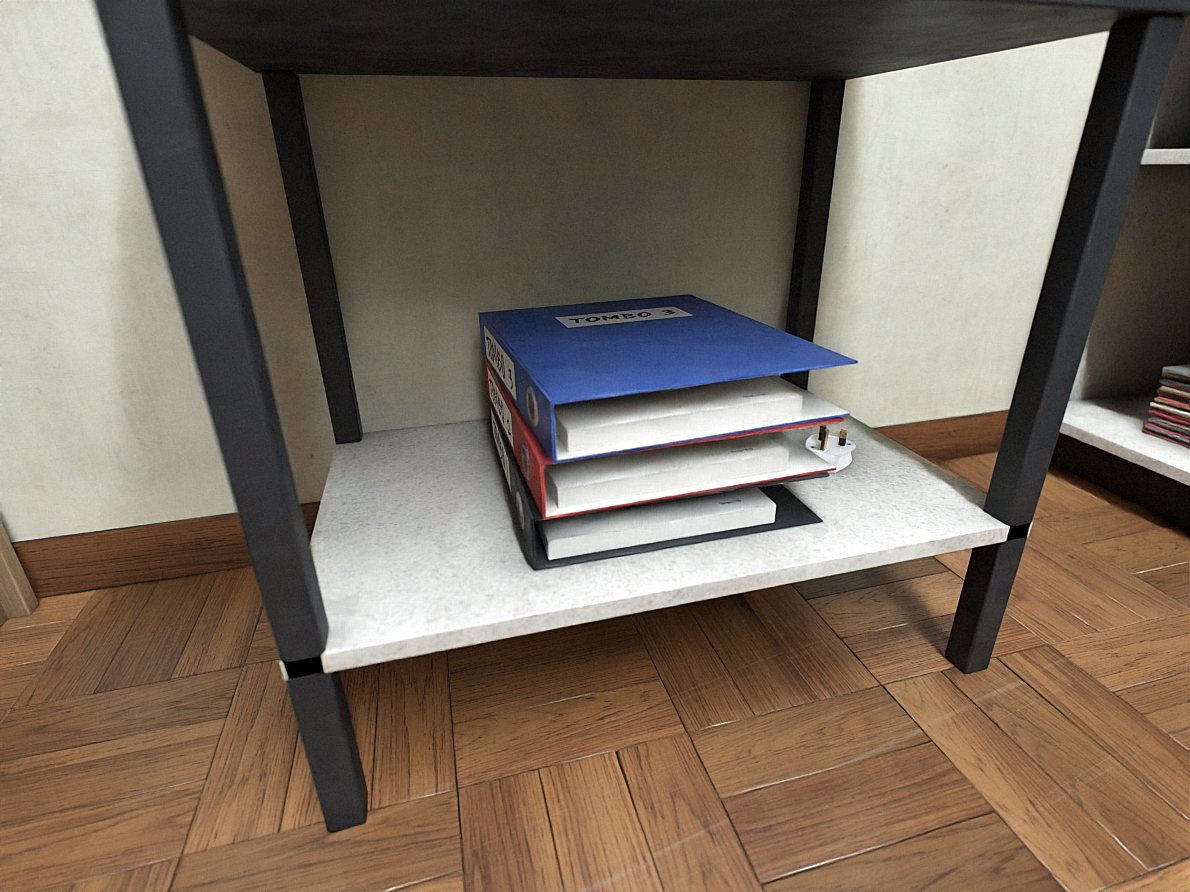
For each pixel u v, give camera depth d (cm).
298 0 35.1
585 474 52.4
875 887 46.2
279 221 70.1
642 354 56.5
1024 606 74.6
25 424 71.2
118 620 74.6
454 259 76.5
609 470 53.0
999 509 58.2
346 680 65.4
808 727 59.2
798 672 65.6
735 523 57.0
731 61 60.2
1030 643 68.9
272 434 37.5
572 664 67.0
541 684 64.5
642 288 84.1
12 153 61.9
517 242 77.6
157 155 30.7
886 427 103.8
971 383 105.5
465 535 57.4
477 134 71.9
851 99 81.6
